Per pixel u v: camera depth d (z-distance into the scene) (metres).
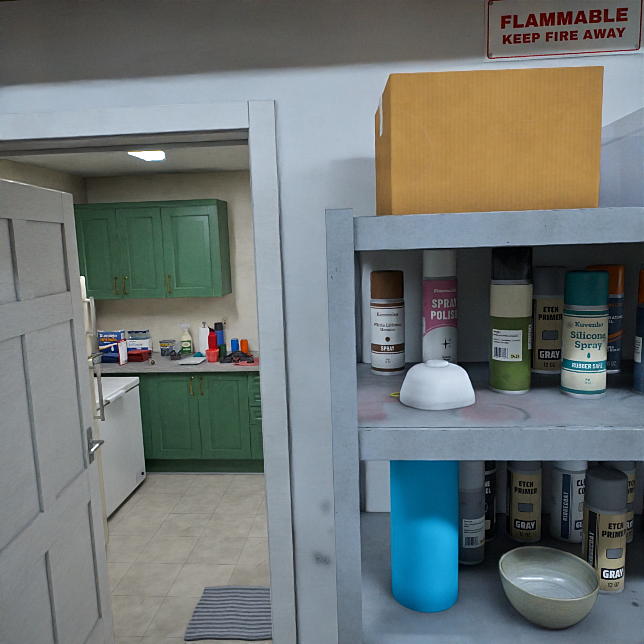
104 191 4.796
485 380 1.021
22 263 1.864
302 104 1.148
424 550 0.892
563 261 1.152
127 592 3.004
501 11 1.090
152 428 4.455
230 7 1.132
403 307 1.082
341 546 0.796
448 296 1.054
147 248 4.501
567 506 1.092
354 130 1.148
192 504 4.010
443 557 0.897
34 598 1.893
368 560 1.061
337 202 1.172
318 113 1.148
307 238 1.188
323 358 1.223
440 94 0.790
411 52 1.117
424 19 1.106
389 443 0.775
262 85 1.149
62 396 2.157
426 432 0.768
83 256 4.552
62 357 2.168
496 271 0.912
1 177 3.688
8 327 1.764
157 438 4.464
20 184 1.869
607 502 0.917
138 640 2.632
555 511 1.112
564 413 0.817
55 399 2.098
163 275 4.522
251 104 1.145
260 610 2.811
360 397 0.935
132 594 2.985
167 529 3.664
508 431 0.759
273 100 1.141
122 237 4.503
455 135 0.798
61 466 2.128
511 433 0.759
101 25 1.158
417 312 1.192
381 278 1.061
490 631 0.859
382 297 1.065
